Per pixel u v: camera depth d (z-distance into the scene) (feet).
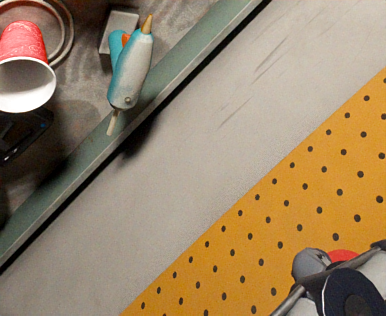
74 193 2.385
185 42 2.211
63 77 2.162
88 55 2.143
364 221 1.243
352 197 1.297
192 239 1.702
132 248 1.892
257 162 1.678
